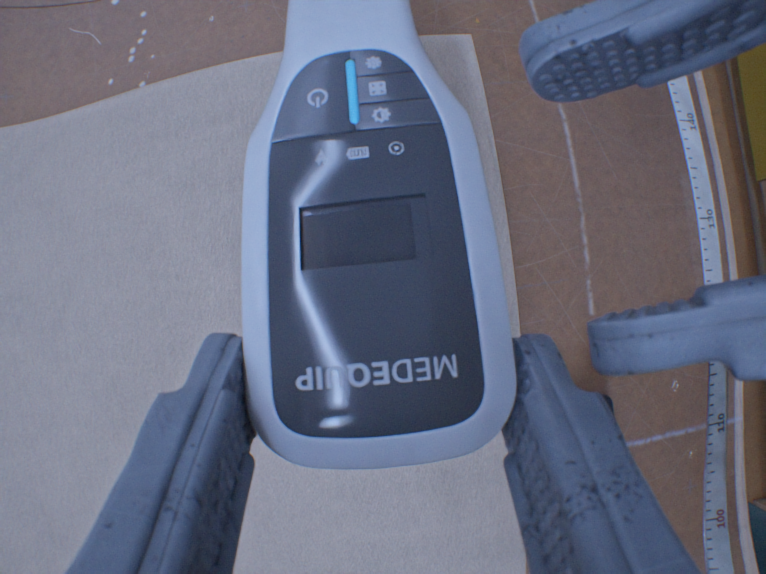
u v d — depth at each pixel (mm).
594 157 312
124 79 322
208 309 312
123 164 318
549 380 84
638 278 308
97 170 318
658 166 311
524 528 76
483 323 88
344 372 88
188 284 313
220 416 75
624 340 67
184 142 317
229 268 312
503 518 302
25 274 316
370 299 91
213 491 69
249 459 91
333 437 85
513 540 301
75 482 309
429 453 85
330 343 89
